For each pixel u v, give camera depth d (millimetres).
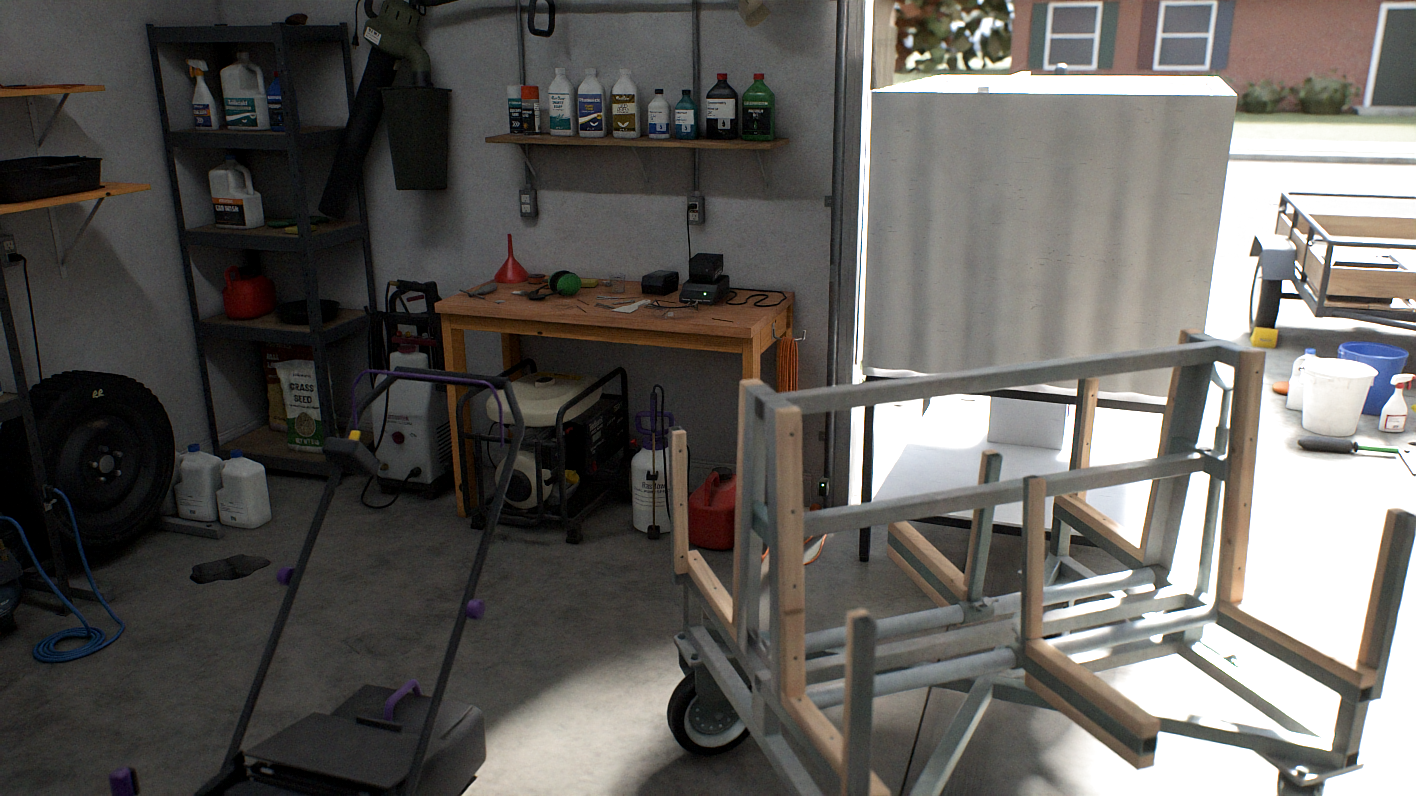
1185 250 3252
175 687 3250
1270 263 6372
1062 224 3354
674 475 2694
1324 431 5142
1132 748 2140
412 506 4472
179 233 4537
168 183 4488
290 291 4964
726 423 4452
